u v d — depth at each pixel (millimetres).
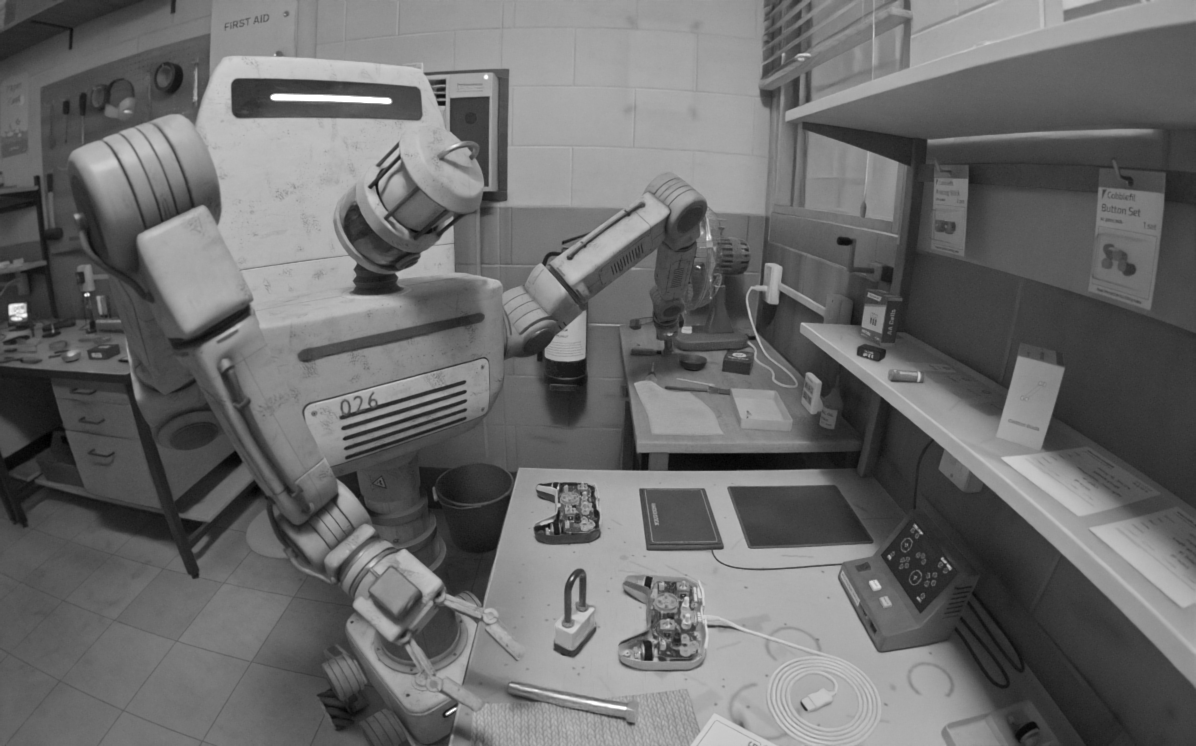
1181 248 325
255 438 363
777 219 1597
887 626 545
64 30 1389
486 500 2000
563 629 552
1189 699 248
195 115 1547
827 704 479
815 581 683
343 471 684
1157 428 356
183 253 302
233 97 613
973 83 378
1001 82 353
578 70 1570
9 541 1377
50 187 1565
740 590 674
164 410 488
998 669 485
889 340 766
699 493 897
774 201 1622
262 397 364
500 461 2002
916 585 569
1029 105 399
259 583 1533
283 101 668
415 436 749
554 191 1694
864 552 738
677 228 966
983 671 484
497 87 1564
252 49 1382
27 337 1503
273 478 380
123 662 1077
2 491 1431
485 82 1481
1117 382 414
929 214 788
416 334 708
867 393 1016
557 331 983
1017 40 278
